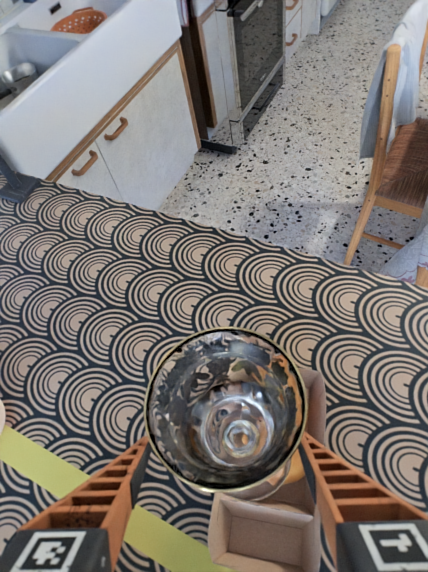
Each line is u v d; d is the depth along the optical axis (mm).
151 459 459
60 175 1250
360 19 2593
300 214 1777
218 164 2041
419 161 1226
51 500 452
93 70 1207
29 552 128
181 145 1818
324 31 2580
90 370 533
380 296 526
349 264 1585
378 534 127
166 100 1609
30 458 481
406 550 120
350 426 446
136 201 1651
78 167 1307
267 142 2074
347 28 2557
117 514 149
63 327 577
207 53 1631
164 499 435
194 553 403
